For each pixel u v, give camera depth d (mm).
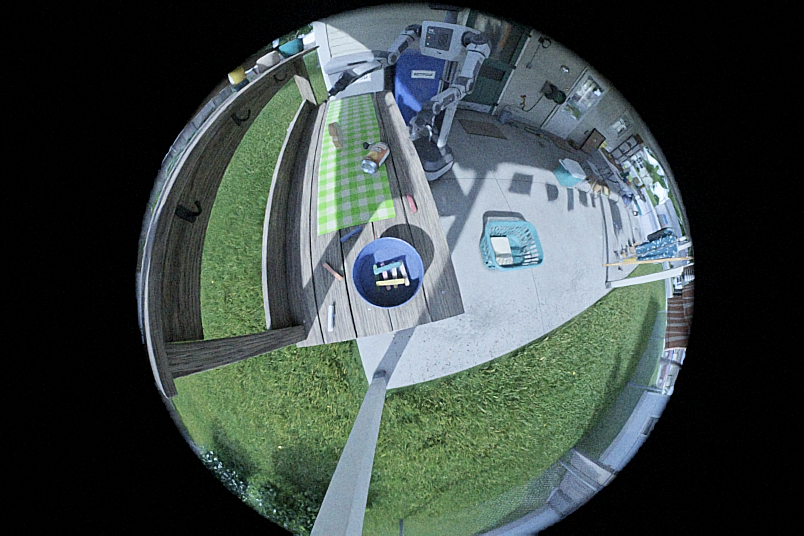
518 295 1378
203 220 138
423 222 489
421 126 490
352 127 538
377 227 475
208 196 139
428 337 1268
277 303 370
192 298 115
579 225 1626
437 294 461
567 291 1443
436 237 485
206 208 140
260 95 161
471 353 1273
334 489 199
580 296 1457
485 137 1688
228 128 121
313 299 431
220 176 158
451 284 468
